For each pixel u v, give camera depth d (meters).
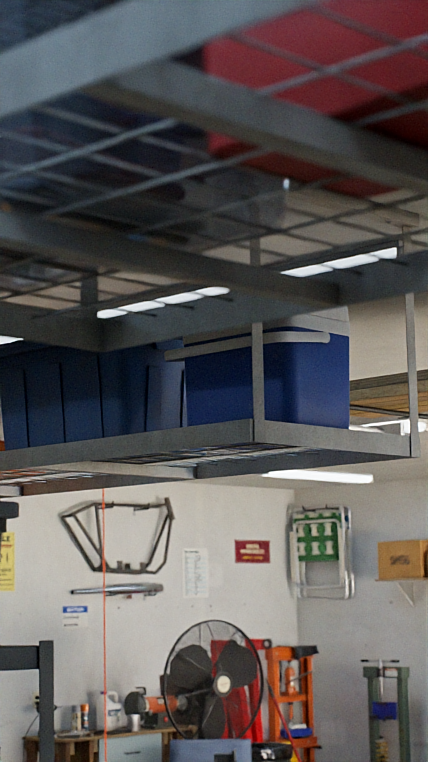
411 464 11.147
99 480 4.668
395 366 6.469
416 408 3.845
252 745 10.691
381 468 11.434
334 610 12.983
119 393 3.921
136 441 3.639
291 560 13.148
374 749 12.261
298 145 1.273
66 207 1.581
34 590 11.182
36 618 11.166
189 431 3.518
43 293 4.823
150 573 11.765
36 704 11.054
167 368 4.020
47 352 4.118
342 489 13.045
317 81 1.328
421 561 12.070
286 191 1.531
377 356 6.195
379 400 5.098
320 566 13.135
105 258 1.673
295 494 13.407
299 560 13.131
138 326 2.223
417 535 12.457
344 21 1.096
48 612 11.254
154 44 1.064
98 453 3.729
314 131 1.282
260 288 1.856
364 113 1.312
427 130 1.363
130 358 3.929
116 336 2.254
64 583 11.398
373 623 12.684
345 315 3.762
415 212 3.907
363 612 12.767
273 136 1.247
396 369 6.553
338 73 1.208
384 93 1.251
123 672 11.723
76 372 4.039
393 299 5.029
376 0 1.286
